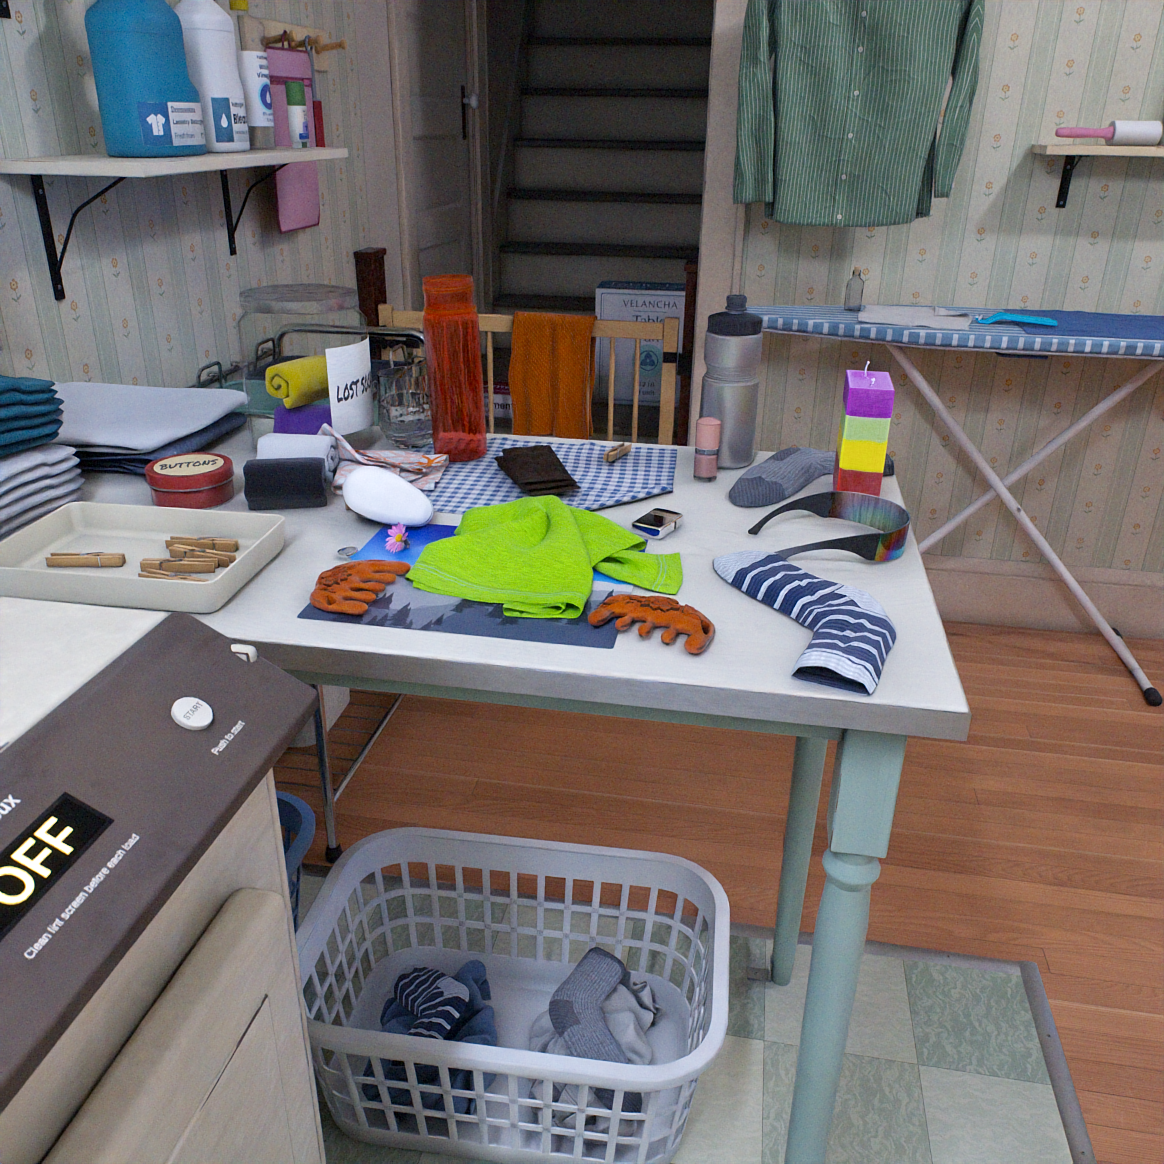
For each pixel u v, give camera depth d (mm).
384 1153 1390
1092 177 2388
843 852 900
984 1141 1418
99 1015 588
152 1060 591
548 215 4272
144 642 696
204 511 1051
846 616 876
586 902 1835
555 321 2757
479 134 3796
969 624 2864
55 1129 556
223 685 700
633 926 1784
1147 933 1785
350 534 1089
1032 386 2603
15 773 564
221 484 1151
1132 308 2487
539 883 1597
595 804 2097
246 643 877
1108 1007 1635
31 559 1004
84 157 1560
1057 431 2638
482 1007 1543
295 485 1130
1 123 1484
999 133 2384
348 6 2614
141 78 1521
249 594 951
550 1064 1217
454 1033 1529
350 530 1099
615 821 2048
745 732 2349
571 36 4467
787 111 2217
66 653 681
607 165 4277
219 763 645
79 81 1640
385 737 2311
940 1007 1630
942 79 2144
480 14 3675
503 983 1656
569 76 4410
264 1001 696
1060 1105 1469
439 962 1672
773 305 2635
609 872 1573
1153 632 2793
